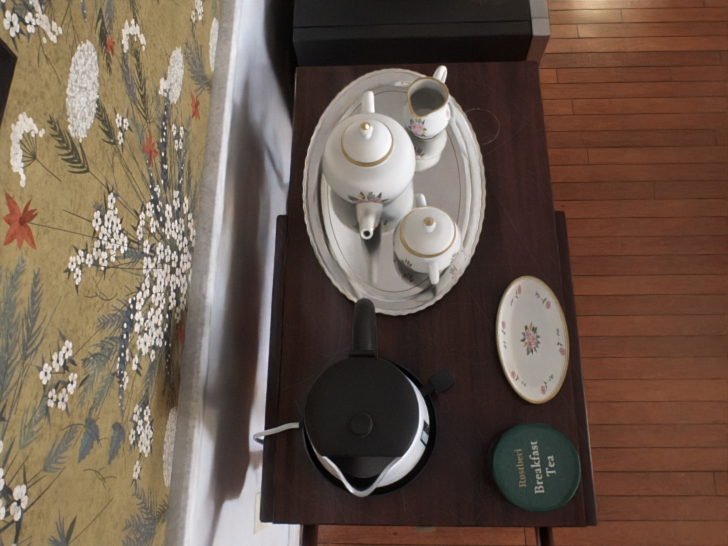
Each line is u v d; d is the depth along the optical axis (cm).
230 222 92.1
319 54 117.8
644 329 157.3
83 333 48.0
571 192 171.2
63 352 45.0
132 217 57.3
